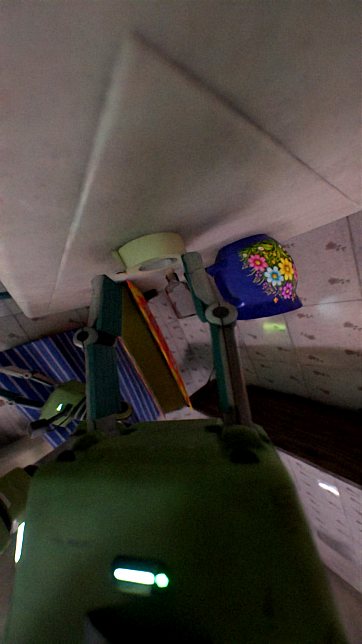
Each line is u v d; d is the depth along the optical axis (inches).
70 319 23.15
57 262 5.21
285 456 30.50
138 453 2.68
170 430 3.50
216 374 3.35
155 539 2.07
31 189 2.41
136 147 2.12
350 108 2.51
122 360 24.78
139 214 3.64
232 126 2.19
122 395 25.98
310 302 17.06
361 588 33.23
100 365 4.24
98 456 2.80
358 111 2.60
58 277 6.53
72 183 2.50
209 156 2.58
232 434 2.82
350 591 34.60
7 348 19.36
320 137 2.94
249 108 2.11
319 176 4.22
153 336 12.14
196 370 35.62
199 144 2.33
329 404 20.56
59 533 2.34
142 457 2.63
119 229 4.05
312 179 4.17
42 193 2.53
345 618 32.17
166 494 2.21
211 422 3.79
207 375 35.58
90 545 2.21
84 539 2.25
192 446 2.58
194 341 33.24
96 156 2.12
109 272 7.68
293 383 22.58
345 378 18.06
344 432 17.05
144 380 11.72
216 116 2.01
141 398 26.15
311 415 19.94
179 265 10.47
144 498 2.25
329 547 34.22
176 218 4.28
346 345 16.66
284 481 2.01
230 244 8.36
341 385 18.65
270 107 2.17
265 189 4.04
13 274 5.27
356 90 2.25
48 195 2.60
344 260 14.06
